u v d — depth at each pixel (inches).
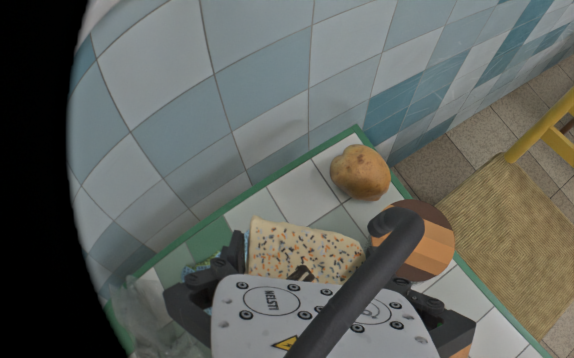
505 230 37.60
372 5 21.10
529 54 56.32
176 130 15.15
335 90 26.13
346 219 21.03
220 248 16.98
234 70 16.20
